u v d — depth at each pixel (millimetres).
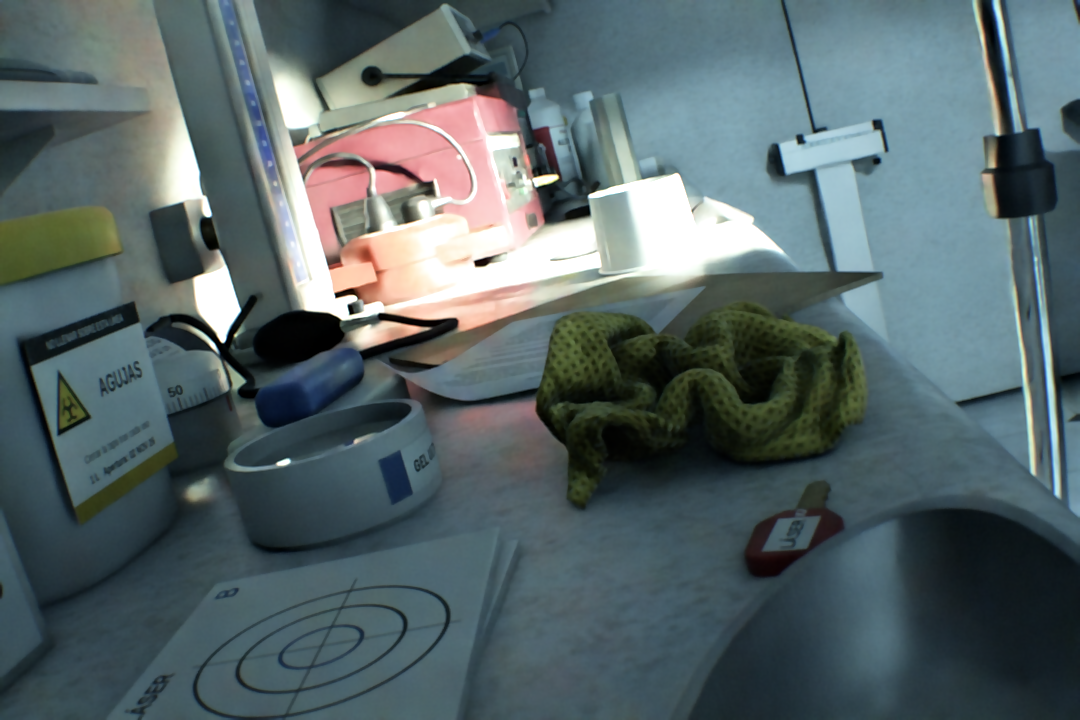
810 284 593
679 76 2824
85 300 405
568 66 2859
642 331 425
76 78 683
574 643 247
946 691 181
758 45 2776
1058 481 717
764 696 175
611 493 347
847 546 197
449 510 374
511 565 301
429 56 1630
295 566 355
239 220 909
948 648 190
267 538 374
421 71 1636
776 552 252
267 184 906
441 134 1181
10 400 360
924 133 2762
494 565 296
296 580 318
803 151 2691
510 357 614
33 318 370
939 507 199
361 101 1660
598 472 346
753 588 250
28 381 365
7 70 598
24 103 574
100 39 979
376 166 1252
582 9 2819
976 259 2815
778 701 176
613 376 386
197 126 896
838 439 324
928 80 2729
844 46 2743
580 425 347
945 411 340
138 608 350
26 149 660
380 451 369
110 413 408
